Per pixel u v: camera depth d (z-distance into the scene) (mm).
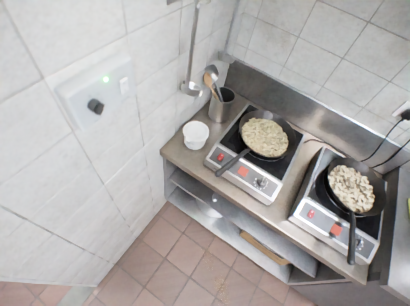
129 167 843
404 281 722
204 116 1152
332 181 896
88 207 738
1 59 303
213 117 1120
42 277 714
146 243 1496
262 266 1379
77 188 628
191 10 634
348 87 936
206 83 972
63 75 403
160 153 1019
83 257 916
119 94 507
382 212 870
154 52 598
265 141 968
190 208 1526
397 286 710
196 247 1527
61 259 763
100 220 871
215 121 1136
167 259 1458
